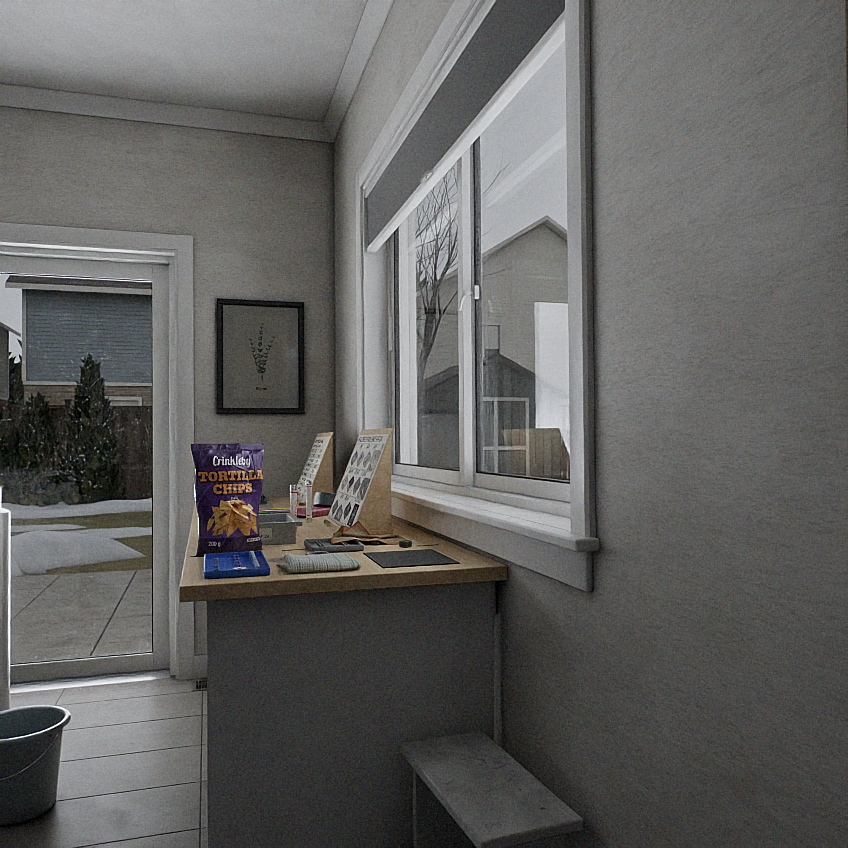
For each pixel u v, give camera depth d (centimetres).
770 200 83.7
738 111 88.7
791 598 80.8
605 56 118.2
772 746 83.6
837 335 74.8
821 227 76.8
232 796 144.5
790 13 80.7
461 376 217.6
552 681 136.9
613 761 116.4
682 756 99.5
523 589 149.4
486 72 173.3
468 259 217.2
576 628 128.0
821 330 76.8
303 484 326.1
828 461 76.0
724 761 91.4
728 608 90.6
